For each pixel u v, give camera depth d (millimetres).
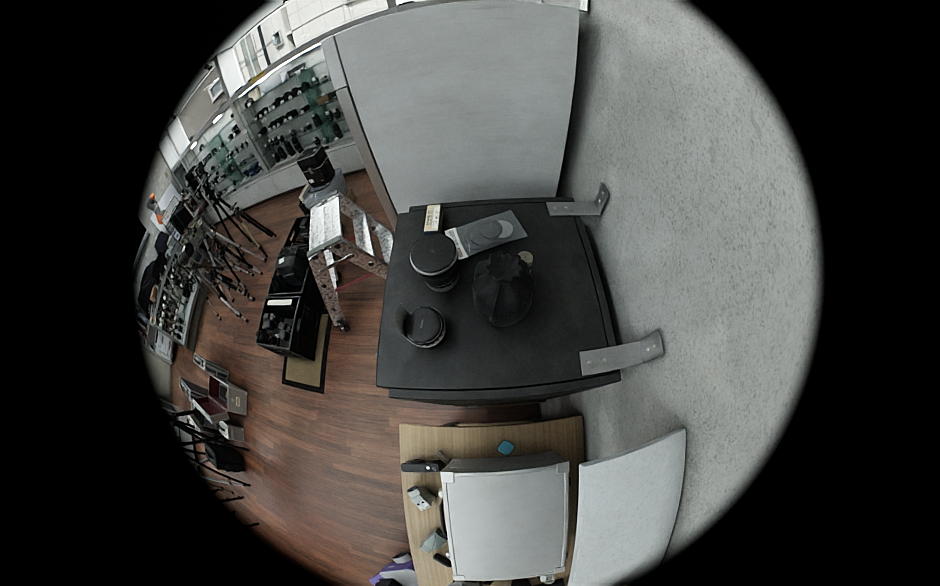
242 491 697
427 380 360
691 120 173
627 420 372
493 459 551
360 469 1125
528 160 595
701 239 212
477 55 353
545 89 419
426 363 374
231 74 861
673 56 141
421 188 665
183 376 1232
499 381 354
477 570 252
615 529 138
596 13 236
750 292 131
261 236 2267
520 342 383
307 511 834
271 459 1039
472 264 459
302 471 1046
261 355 1522
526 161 598
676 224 261
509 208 524
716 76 93
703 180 189
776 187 76
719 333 178
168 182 1179
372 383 1441
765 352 97
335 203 1213
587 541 136
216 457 599
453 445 600
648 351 327
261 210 2559
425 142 538
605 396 491
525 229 493
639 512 144
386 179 625
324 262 1105
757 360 107
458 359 375
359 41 283
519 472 418
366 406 1361
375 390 1417
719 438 127
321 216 1173
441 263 366
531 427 615
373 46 303
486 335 392
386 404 1371
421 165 597
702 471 127
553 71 378
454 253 375
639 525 130
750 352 121
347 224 2163
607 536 134
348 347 1569
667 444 191
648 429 293
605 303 403
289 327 1339
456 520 355
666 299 296
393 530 874
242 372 1422
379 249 1976
